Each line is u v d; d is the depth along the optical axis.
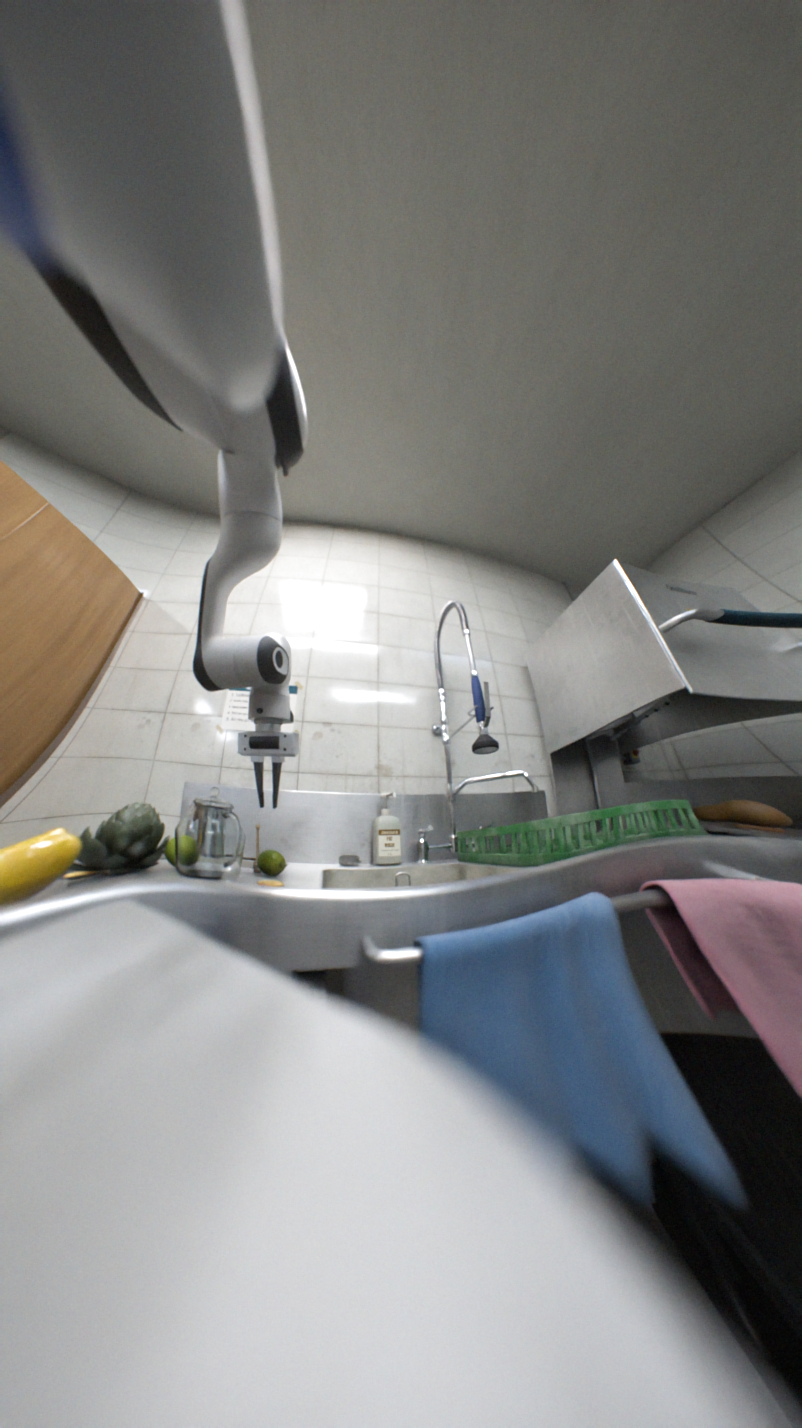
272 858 0.519
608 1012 0.254
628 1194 0.216
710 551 1.536
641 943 0.452
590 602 0.962
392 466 1.273
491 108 0.831
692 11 0.839
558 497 1.398
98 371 1.092
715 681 0.669
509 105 0.833
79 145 0.105
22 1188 0.057
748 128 0.917
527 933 0.264
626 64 0.842
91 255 0.115
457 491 1.406
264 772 0.988
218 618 0.462
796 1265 0.627
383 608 1.404
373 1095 0.052
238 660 0.446
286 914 0.280
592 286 0.966
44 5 0.099
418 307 0.935
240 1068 0.060
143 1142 0.055
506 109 0.834
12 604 0.763
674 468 1.346
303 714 1.105
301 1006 0.073
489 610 1.604
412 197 0.861
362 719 1.157
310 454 1.202
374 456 1.224
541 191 0.880
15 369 1.144
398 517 1.588
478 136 0.840
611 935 0.282
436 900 0.326
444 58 0.808
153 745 0.901
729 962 0.306
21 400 1.196
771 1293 0.630
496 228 0.890
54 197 0.109
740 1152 0.639
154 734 0.916
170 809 0.842
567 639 1.111
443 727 1.112
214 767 0.944
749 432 1.317
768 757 1.298
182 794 0.874
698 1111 0.246
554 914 0.284
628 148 0.883
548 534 1.630
